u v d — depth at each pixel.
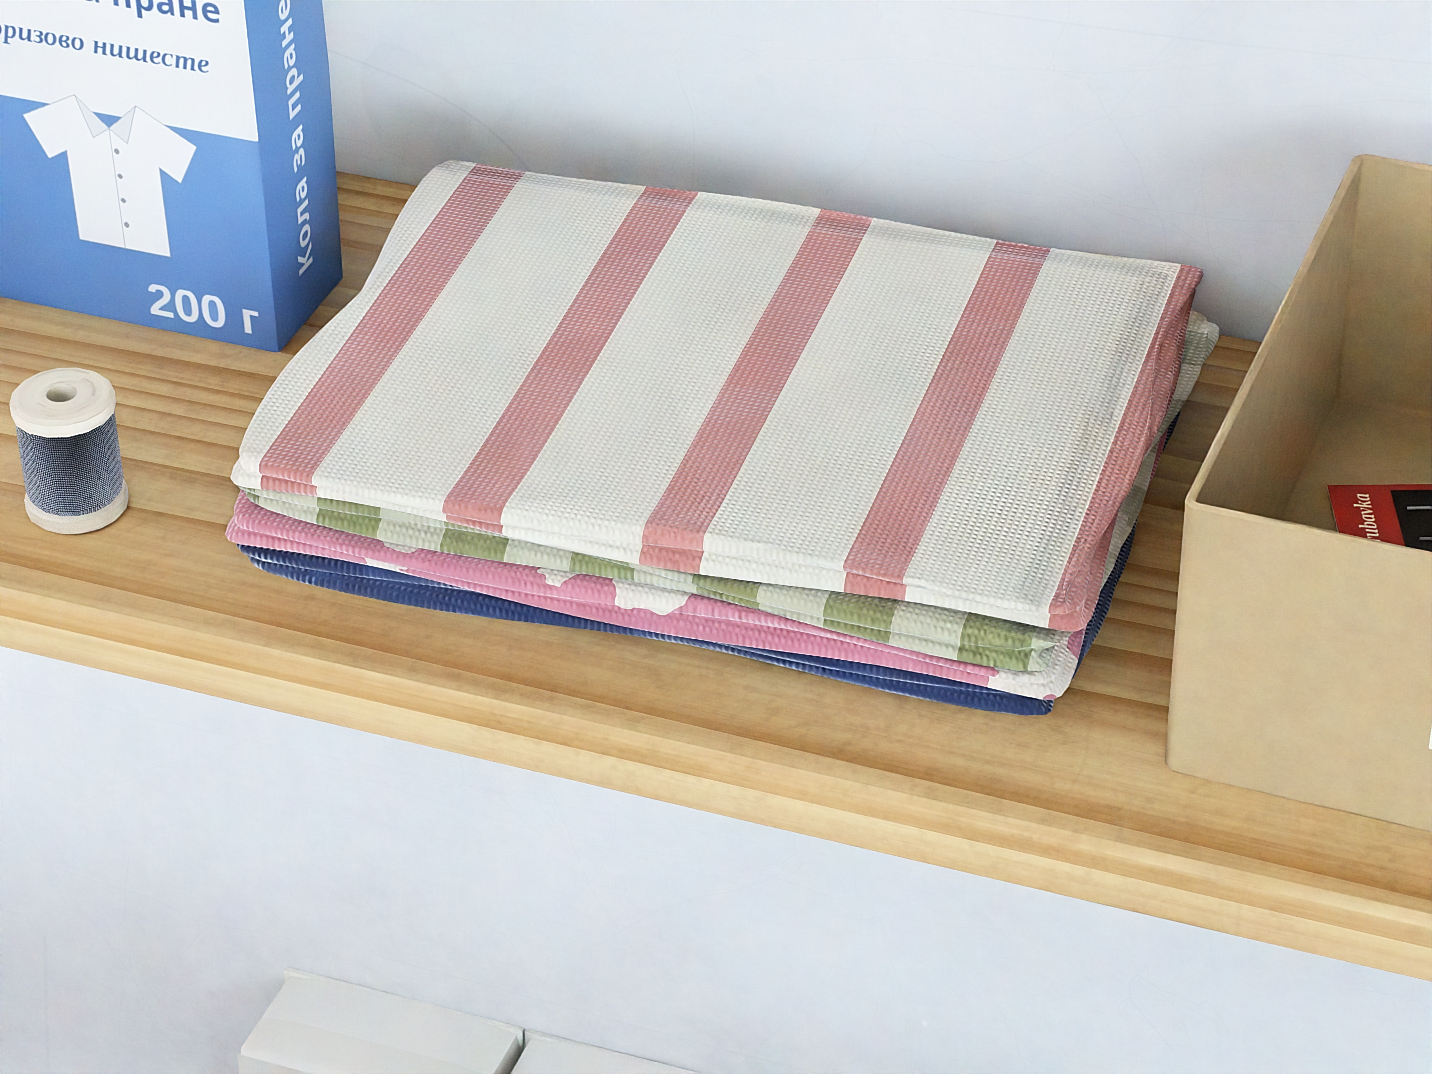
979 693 0.775
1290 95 0.854
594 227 0.876
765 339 0.835
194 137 0.863
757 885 1.066
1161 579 0.814
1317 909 0.729
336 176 0.964
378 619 0.805
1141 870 0.740
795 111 0.907
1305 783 0.746
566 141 0.937
